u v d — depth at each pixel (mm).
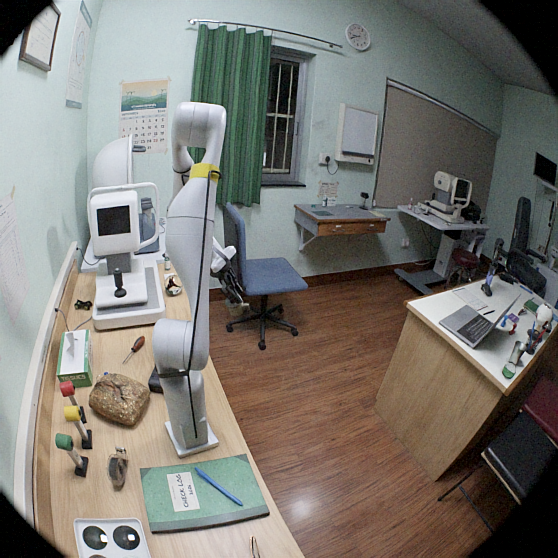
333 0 1853
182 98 1894
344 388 1908
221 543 456
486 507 958
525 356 1024
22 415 493
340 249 3033
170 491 541
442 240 3244
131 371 881
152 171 2050
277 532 493
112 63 1560
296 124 2459
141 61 1643
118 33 1459
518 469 727
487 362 1013
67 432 622
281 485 1278
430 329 1318
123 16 1401
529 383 1794
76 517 415
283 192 2533
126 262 1126
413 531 967
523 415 988
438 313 1343
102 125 1745
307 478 1318
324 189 2669
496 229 3925
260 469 1357
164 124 1931
